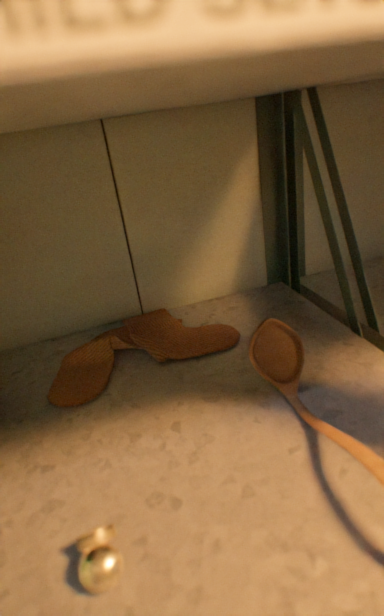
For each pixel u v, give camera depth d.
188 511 0.396
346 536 0.352
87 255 0.743
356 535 0.352
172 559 0.355
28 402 0.596
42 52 0.102
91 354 0.665
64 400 0.578
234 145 0.743
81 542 0.352
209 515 0.389
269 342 0.554
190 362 0.634
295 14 0.116
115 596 0.333
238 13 0.111
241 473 0.428
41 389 0.622
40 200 0.686
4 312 0.739
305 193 0.819
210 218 0.782
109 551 0.344
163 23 0.107
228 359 0.627
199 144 0.725
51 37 0.102
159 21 0.107
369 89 0.775
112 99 0.237
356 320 0.632
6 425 0.554
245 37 0.114
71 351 0.682
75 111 0.308
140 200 0.733
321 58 0.176
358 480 0.401
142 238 0.760
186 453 0.464
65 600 0.336
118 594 0.334
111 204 0.721
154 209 0.746
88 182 0.697
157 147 0.707
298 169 0.790
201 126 0.714
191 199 0.758
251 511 0.386
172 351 0.649
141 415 0.535
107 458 0.474
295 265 0.845
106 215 0.726
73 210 0.707
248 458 0.445
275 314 0.740
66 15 0.101
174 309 0.818
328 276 0.862
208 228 0.789
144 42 0.108
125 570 0.351
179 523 0.385
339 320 0.738
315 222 0.850
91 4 0.101
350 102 0.774
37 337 0.774
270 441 0.463
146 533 0.380
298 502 0.388
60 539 0.387
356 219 0.875
